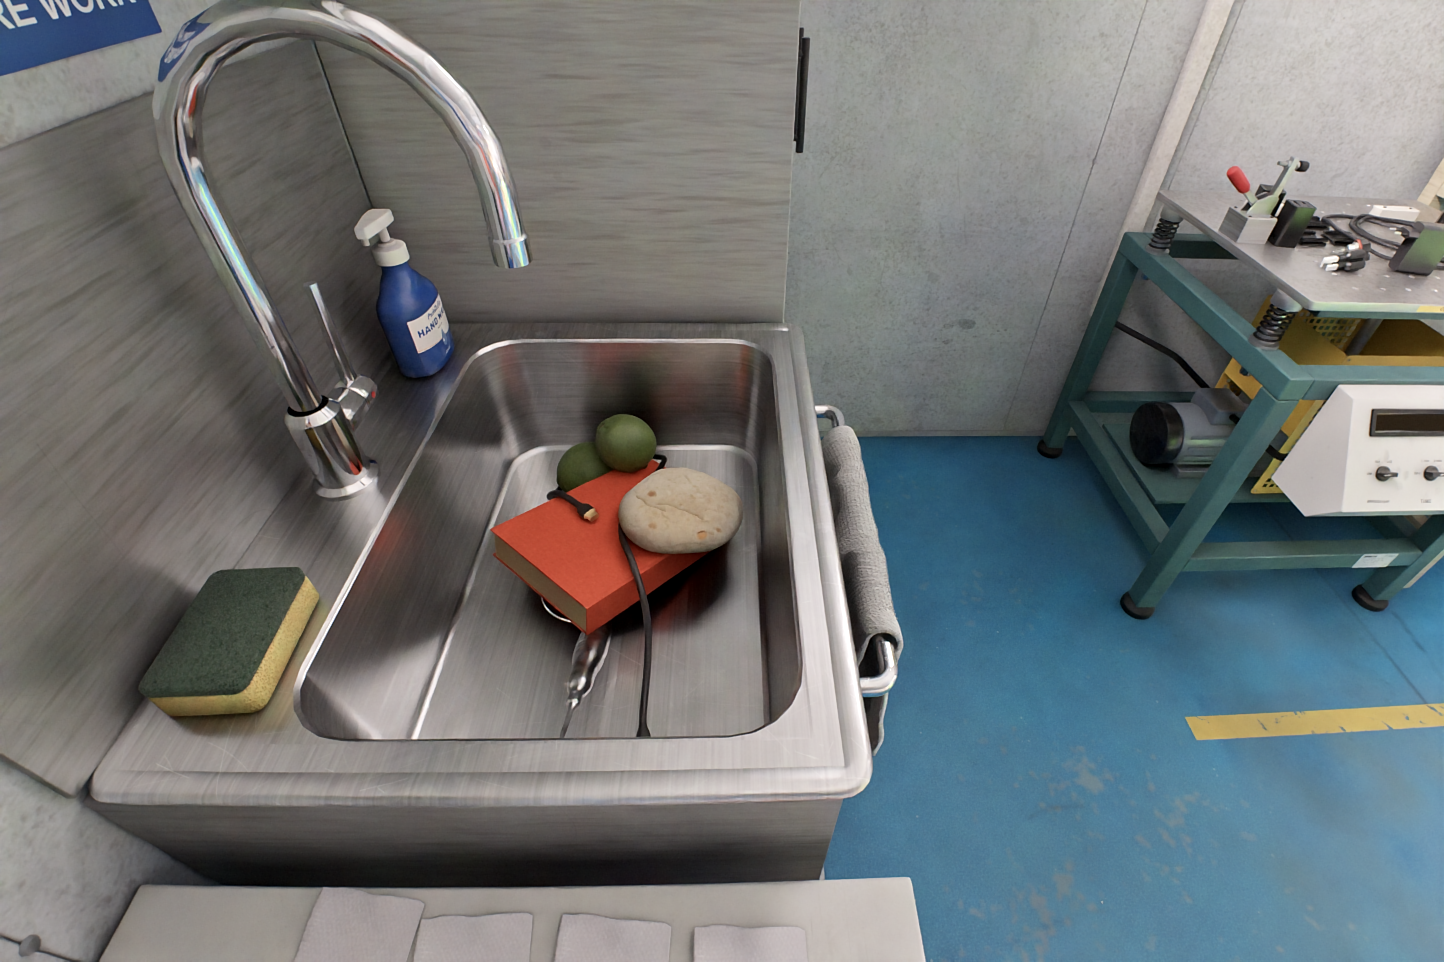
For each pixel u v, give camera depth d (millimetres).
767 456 706
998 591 1514
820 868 458
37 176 335
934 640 1411
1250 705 1302
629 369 764
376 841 401
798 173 1427
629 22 582
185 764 373
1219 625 1450
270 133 519
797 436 616
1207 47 1252
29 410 333
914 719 1274
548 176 670
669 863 441
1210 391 1459
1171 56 1287
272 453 526
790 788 372
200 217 394
